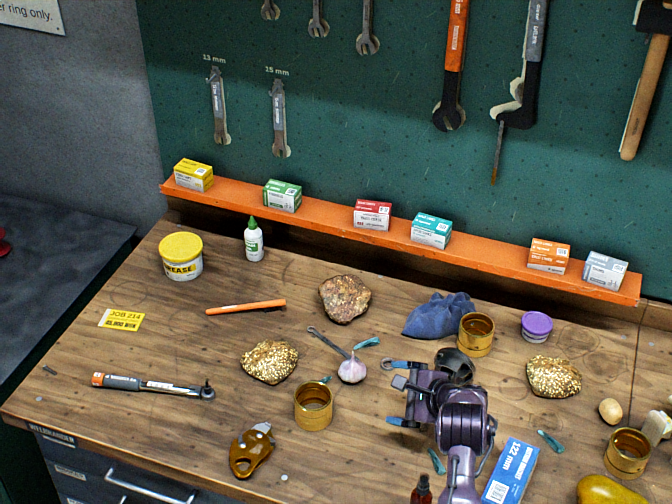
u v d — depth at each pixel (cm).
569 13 147.0
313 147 185.6
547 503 150.8
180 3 173.3
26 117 214.4
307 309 187.2
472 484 109.8
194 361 174.8
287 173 193.1
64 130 212.7
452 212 184.0
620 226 171.5
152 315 184.8
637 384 172.5
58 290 204.4
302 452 158.1
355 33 163.9
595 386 171.9
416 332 179.8
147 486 167.8
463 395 119.2
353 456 157.6
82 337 179.3
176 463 155.6
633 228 170.7
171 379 170.9
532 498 151.5
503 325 184.7
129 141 207.3
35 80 204.9
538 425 164.0
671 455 159.3
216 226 208.9
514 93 160.5
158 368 173.1
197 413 164.5
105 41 189.7
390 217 187.2
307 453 157.9
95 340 178.7
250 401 167.0
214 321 183.8
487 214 181.1
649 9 137.1
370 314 186.4
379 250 197.9
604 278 172.1
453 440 111.3
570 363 176.5
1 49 202.2
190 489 162.4
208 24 174.3
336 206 192.8
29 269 209.9
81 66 196.9
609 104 155.3
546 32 150.6
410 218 189.1
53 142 216.9
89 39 190.9
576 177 167.6
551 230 178.0
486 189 177.0
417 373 151.1
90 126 208.6
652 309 181.6
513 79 158.7
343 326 183.4
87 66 196.3
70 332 180.4
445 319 179.0
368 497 151.0
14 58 202.6
